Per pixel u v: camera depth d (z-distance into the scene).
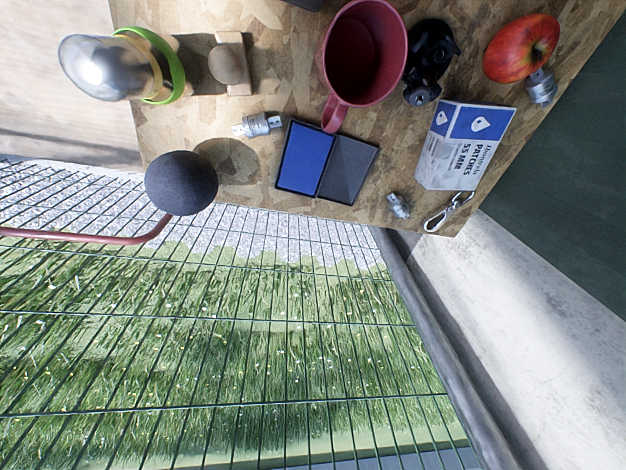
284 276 1.650
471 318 0.659
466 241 0.710
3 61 0.658
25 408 2.212
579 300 0.442
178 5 0.239
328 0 0.249
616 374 0.386
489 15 0.273
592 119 0.391
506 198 0.518
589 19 0.287
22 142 0.784
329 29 0.191
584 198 0.397
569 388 0.439
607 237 0.361
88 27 0.637
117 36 0.182
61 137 0.789
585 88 0.411
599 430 0.396
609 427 0.385
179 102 0.290
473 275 0.671
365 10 0.215
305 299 1.707
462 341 0.677
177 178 0.250
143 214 1.214
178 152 0.271
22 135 0.772
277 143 0.334
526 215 0.472
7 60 0.658
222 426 3.358
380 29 0.237
